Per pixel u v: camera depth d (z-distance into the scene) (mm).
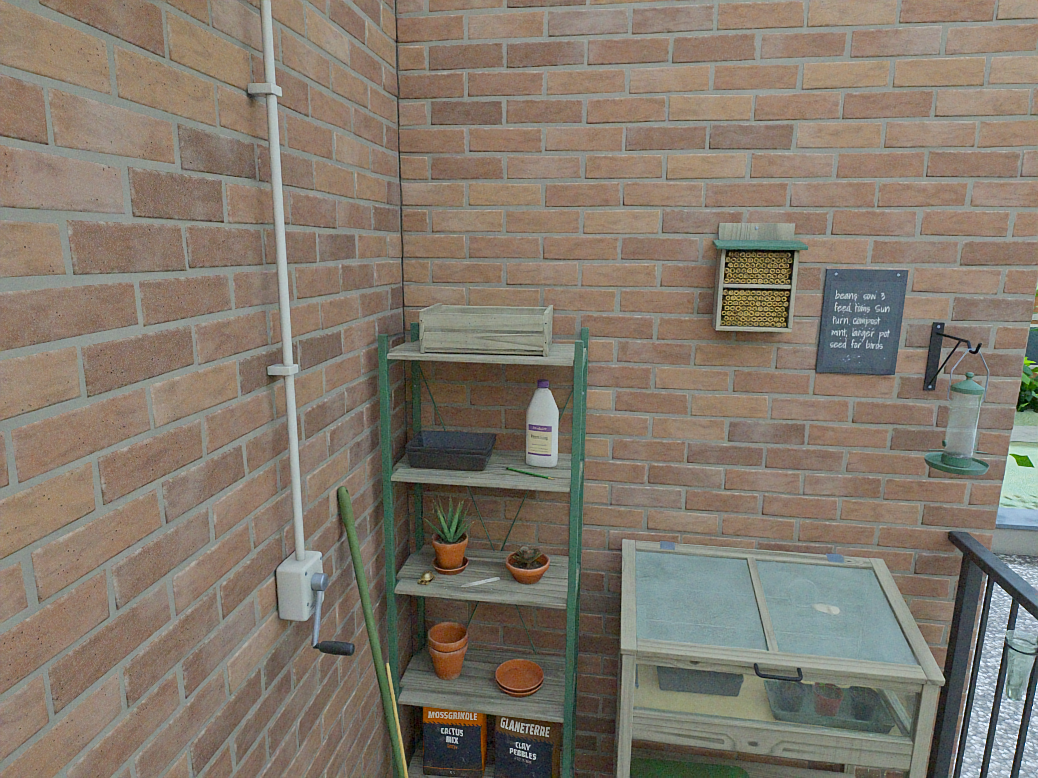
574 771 2284
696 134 1808
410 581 1933
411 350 1814
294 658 1423
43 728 790
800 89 1747
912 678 1555
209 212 1060
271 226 1255
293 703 1422
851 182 1772
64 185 785
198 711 1088
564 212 1905
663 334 1931
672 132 1816
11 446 732
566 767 1921
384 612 1978
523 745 2036
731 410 1946
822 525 1974
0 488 721
